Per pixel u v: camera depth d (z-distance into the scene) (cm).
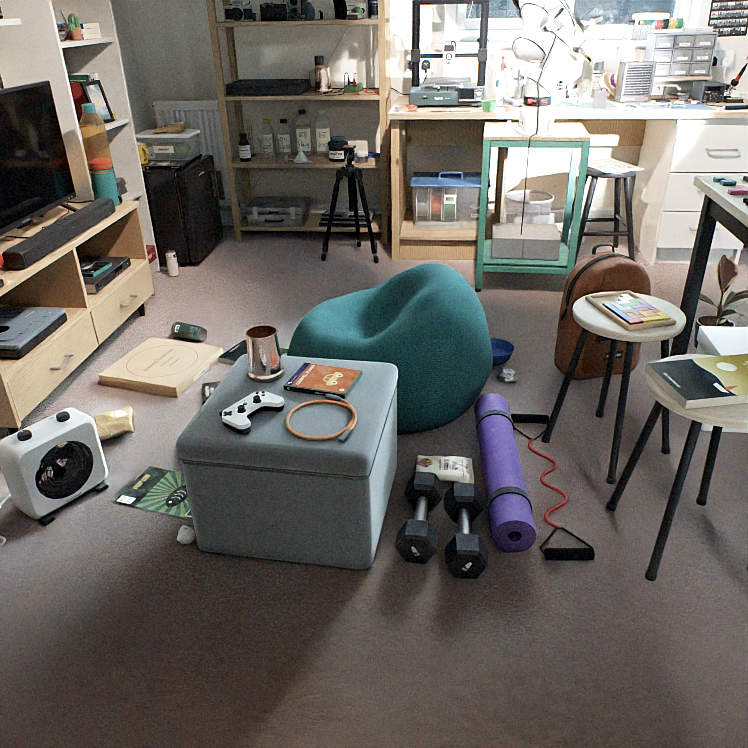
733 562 166.3
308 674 140.9
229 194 409.1
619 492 179.8
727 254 346.9
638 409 228.4
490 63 366.8
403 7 358.2
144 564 169.5
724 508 183.9
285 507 159.0
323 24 336.7
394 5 358.2
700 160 320.9
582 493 190.5
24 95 235.1
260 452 152.3
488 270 316.2
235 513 162.8
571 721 130.7
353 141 394.4
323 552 163.9
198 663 143.7
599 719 130.9
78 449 194.2
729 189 184.4
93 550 174.2
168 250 344.6
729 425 140.3
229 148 371.4
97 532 180.2
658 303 192.4
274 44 373.6
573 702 134.2
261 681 139.7
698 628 149.3
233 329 290.8
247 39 373.8
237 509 162.0
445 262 359.8
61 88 267.2
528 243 313.7
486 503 187.4
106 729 131.0
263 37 372.5
